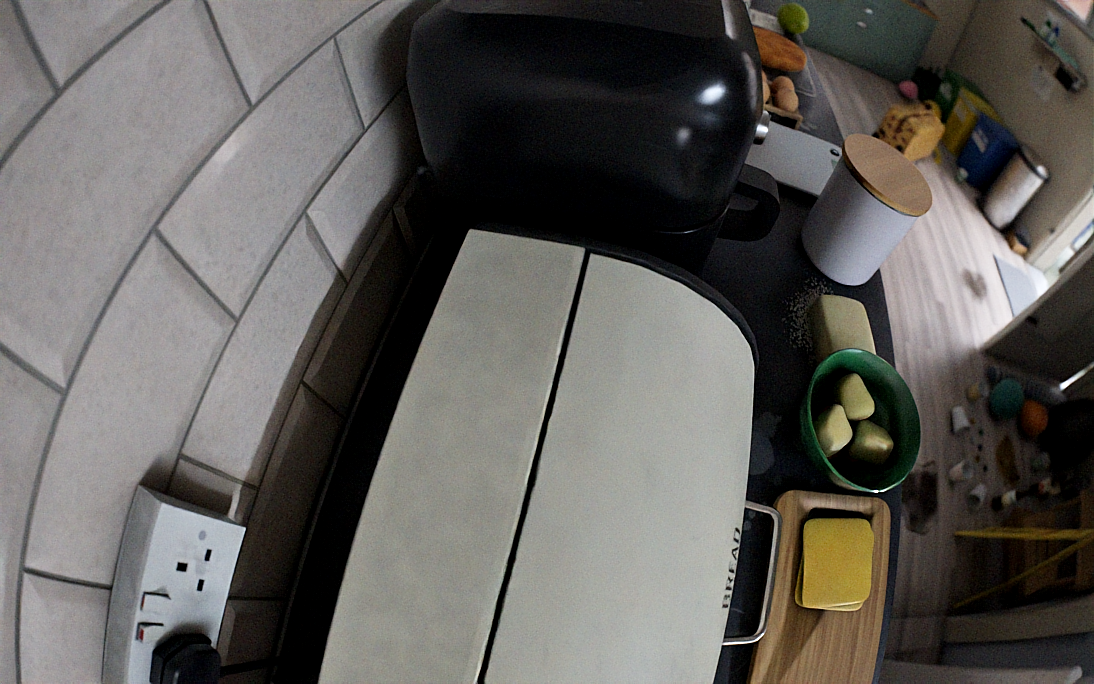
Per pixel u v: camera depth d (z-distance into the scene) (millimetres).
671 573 235
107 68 101
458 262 299
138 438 176
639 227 338
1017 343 1344
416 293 508
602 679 196
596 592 215
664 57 228
